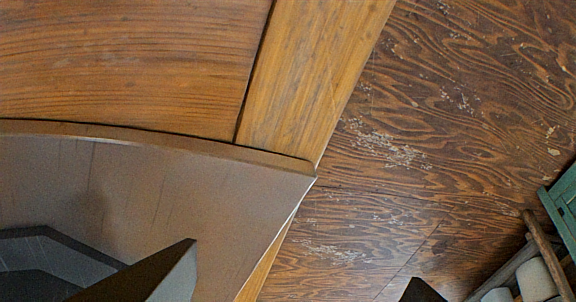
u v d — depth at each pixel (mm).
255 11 159
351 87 209
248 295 409
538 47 851
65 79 169
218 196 254
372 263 1877
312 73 198
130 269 51
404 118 1123
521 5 726
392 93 1033
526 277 1741
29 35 138
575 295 1863
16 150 182
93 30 149
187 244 60
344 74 201
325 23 170
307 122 230
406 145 1230
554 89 997
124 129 205
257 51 186
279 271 1814
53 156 194
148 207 250
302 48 183
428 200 1510
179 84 191
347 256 1790
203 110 210
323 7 161
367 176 1347
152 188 236
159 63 177
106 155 205
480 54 900
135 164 216
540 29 789
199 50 175
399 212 1555
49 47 148
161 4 146
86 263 274
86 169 210
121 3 140
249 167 236
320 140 245
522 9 738
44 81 165
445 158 1299
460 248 1873
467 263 2023
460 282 2217
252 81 199
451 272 2087
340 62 193
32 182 206
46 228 241
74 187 220
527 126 1162
